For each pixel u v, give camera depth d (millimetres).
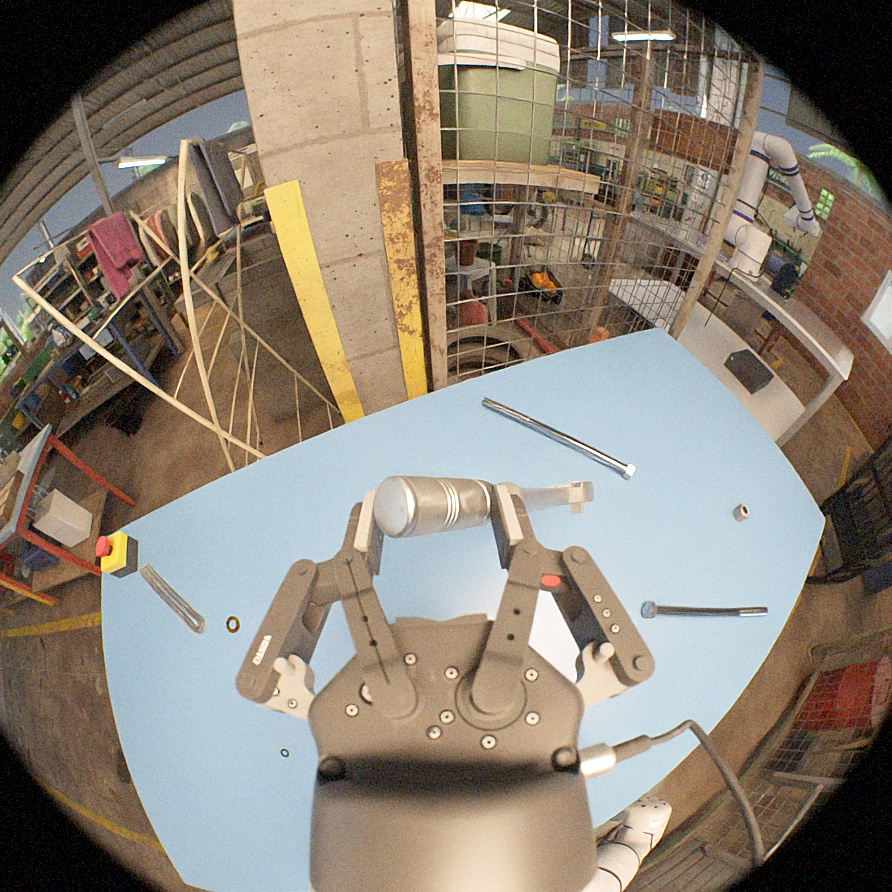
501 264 2675
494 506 144
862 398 1301
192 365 2010
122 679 247
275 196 274
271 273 929
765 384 1308
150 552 392
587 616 90
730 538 373
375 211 353
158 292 2827
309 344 1281
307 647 95
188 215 2084
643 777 195
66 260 1302
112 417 1508
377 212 355
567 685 69
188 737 224
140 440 1567
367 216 355
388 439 514
